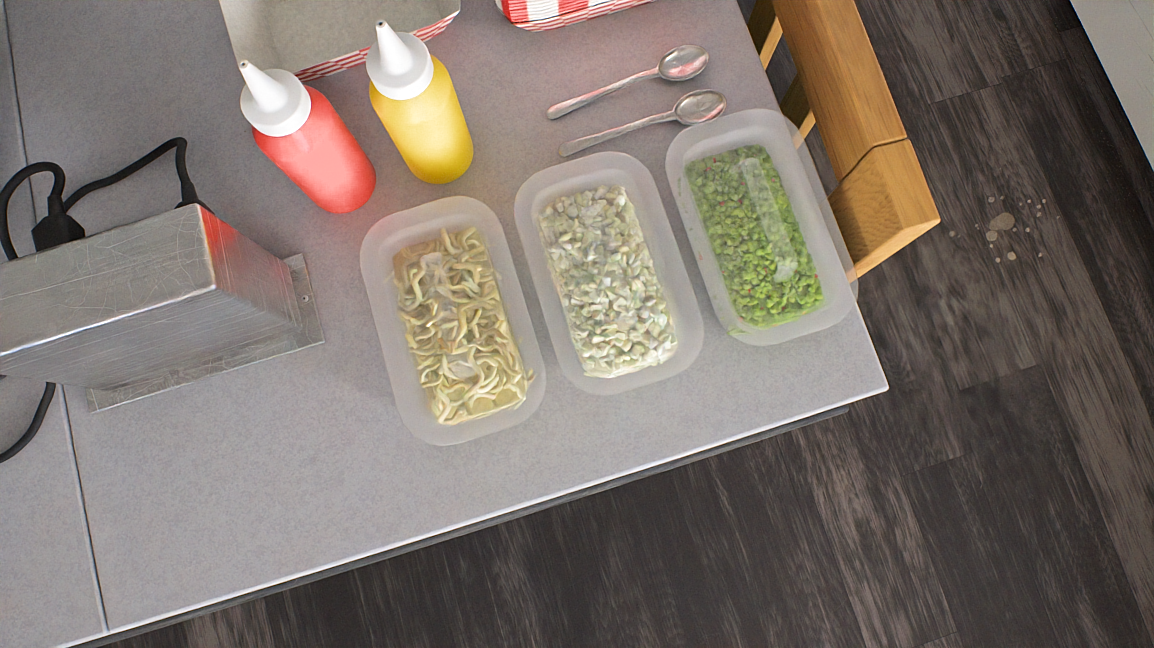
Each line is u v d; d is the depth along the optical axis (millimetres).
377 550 564
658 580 1415
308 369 590
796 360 588
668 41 641
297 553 563
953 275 1523
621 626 1400
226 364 587
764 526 1432
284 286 578
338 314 598
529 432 579
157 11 652
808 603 1404
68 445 580
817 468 1452
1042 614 1395
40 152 628
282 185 620
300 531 566
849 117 581
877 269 1527
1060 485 1440
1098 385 1477
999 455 1453
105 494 573
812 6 591
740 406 581
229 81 638
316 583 1419
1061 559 1414
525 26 609
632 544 1428
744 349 590
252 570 561
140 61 643
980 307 1510
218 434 581
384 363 590
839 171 625
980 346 1494
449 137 549
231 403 585
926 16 1636
